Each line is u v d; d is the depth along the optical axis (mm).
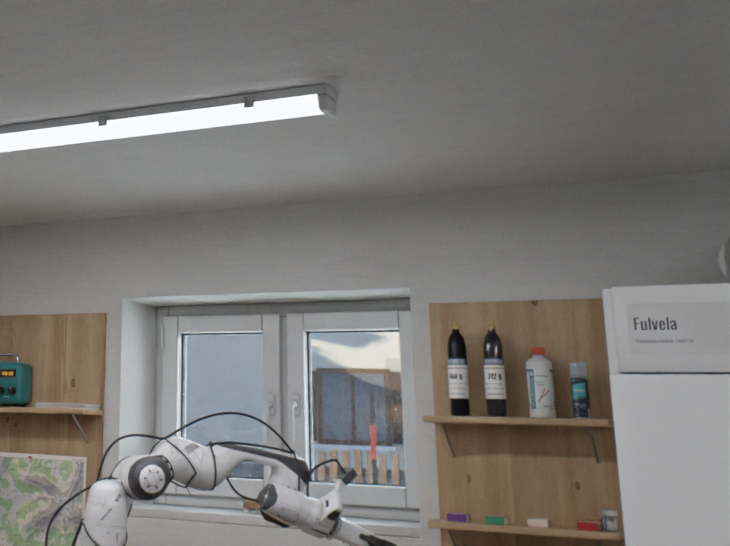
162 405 3940
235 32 2121
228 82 2420
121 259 3910
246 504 3561
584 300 3103
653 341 2444
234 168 3189
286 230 3623
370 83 2395
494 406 3063
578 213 3184
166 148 2993
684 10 1943
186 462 2836
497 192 3314
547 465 3044
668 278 3025
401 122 2677
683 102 2452
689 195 3051
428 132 2755
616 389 2457
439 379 3246
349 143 2881
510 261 3245
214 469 2850
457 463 3162
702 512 2318
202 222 3785
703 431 2354
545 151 2894
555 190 3232
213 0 1970
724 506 2301
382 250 3445
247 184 3383
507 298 3223
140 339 3946
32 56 2295
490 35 2092
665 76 2287
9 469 3902
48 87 2498
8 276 4137
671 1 1906
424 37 2114
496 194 3314
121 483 2813
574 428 3034
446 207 3379
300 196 3525
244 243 3687
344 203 3546
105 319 3867
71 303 3968
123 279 3885
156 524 3592
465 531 3106
